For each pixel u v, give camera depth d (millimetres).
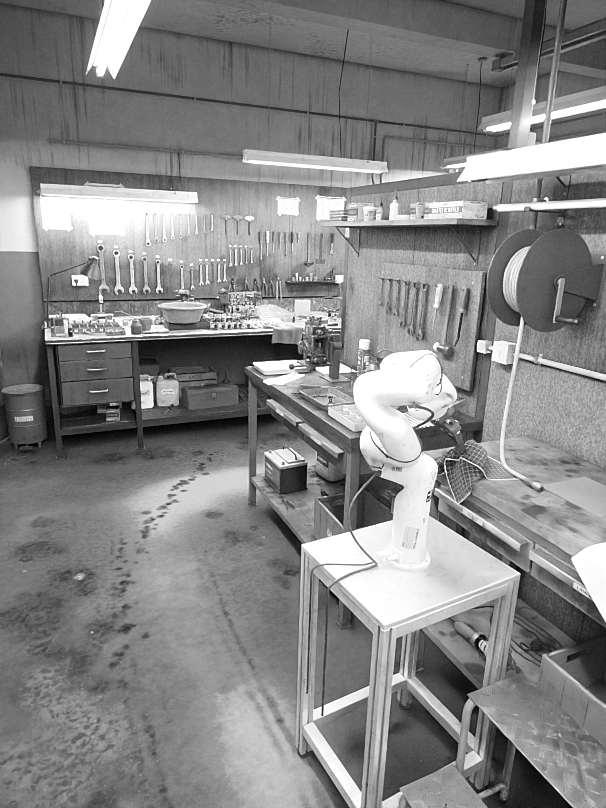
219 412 4659
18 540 3021
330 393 2738
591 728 1521
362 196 3110
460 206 2153
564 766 1283
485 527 1670
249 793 1682
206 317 4668
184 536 3106
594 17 4040
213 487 3721
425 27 3823
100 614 2453
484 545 2444
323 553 1571
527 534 1564
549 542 1494
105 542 3025
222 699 2020
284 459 3226
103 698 2011
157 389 4713
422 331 2653
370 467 1516
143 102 4608
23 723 1900
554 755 1310
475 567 1523
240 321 4646
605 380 1810
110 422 4330
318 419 2386
